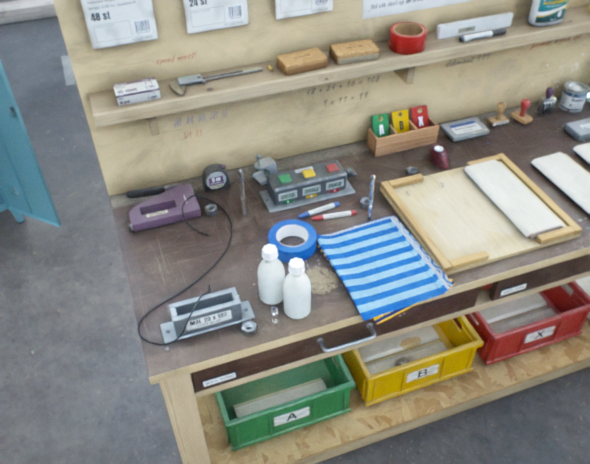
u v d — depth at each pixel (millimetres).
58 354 2404
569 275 1651
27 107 3751
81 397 2262
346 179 1685
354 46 1593
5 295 2632
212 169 1674
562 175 1713
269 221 1618
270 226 1603
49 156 3374
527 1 1761
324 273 1475
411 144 1840
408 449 2101
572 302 2137
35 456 2095
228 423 1728
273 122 1729
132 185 1702
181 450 1544
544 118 1969
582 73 2029
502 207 1605
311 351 1461
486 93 1938
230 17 1458
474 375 2036
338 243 1536
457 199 1658
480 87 1913
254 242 1560
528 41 1688
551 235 1528
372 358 2055
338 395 1849
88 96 1491
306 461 1876
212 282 1460
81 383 2306
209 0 1414
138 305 1410
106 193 3134
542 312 2186
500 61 1872
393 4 1616
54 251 2827
